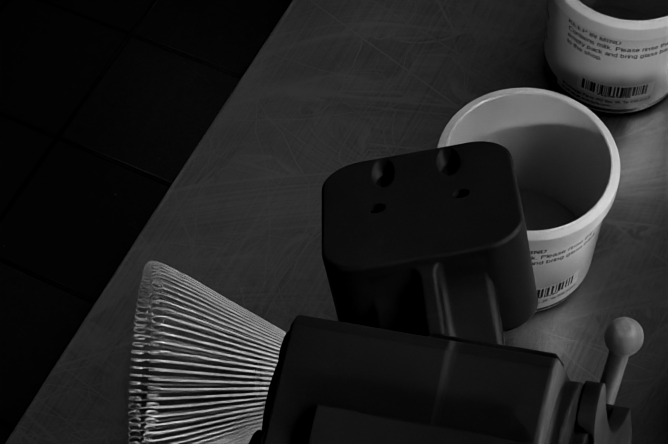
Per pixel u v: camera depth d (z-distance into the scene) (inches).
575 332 24.21
